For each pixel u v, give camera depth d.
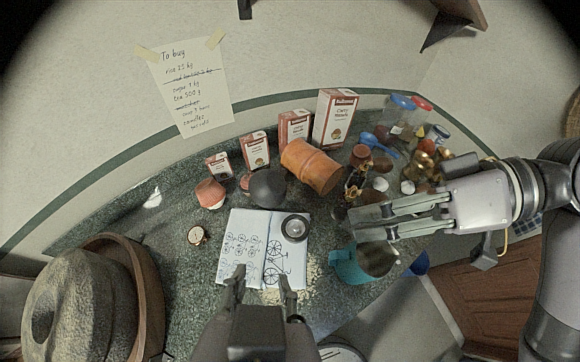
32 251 0.167
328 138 0.441
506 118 0.300
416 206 0.125
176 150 0.328
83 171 0.194
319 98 0.347
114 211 0.309
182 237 0.332
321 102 0.349
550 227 0.056
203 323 0.256
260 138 0.337
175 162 0.350
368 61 0.354
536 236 0.321
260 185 0.314
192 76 0.215
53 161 0.133
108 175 0.245
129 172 0.281
